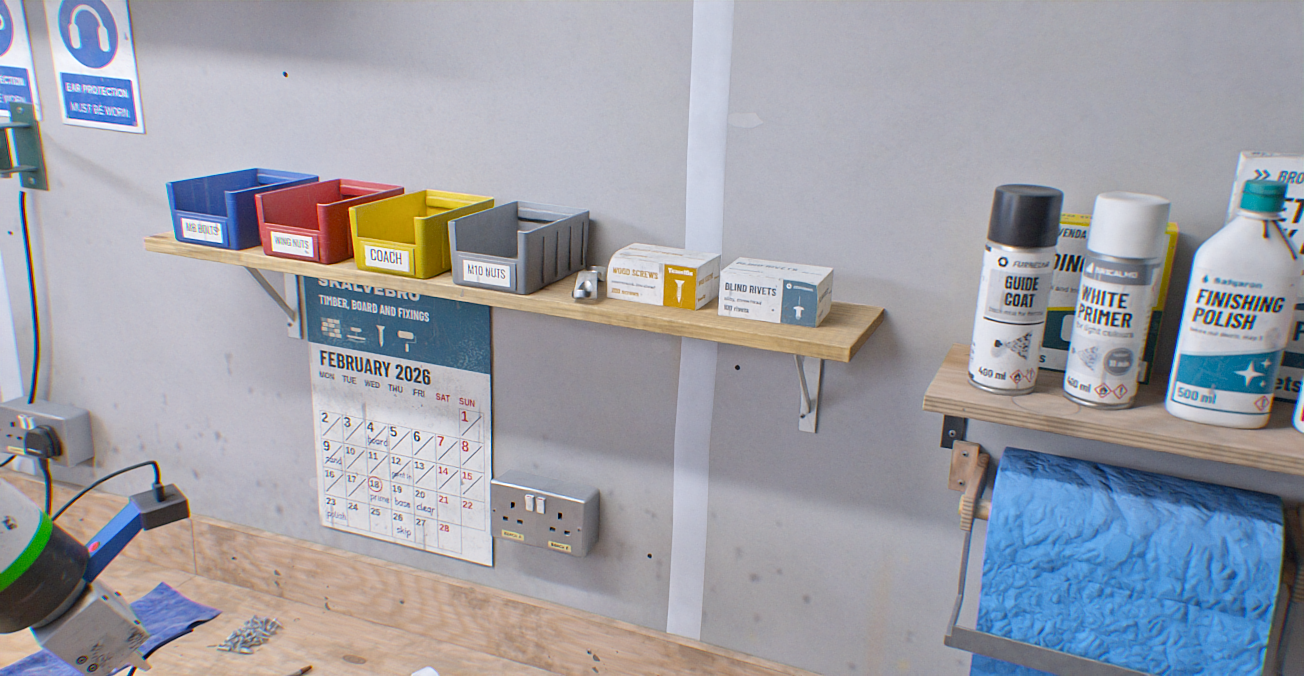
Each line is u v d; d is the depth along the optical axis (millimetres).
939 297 1235
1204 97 1085
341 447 1630
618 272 1236
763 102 1249
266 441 1689
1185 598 1037
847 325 1183
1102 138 1128
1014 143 1160
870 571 1363
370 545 1668
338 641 1633
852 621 1392
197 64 1536
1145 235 1000
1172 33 1080
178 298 1673
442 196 1429
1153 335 1110
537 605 1555
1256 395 1007
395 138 1449
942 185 1200
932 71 1171
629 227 1356
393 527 1635
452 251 1260
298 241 1338
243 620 1679
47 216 1724
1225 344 1000
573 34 1313
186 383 1716
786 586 1415
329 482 1658
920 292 1241
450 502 1581
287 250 1348
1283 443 993
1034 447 1242
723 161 1285
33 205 1728
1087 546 1062
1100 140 1129
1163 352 1163
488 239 1335
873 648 1392
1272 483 1161
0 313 1823
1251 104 1072
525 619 1569
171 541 1798
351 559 1663
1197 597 1032
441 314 1495
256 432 1691
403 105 1430
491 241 1341
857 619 1389
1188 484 1083
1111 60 1105
